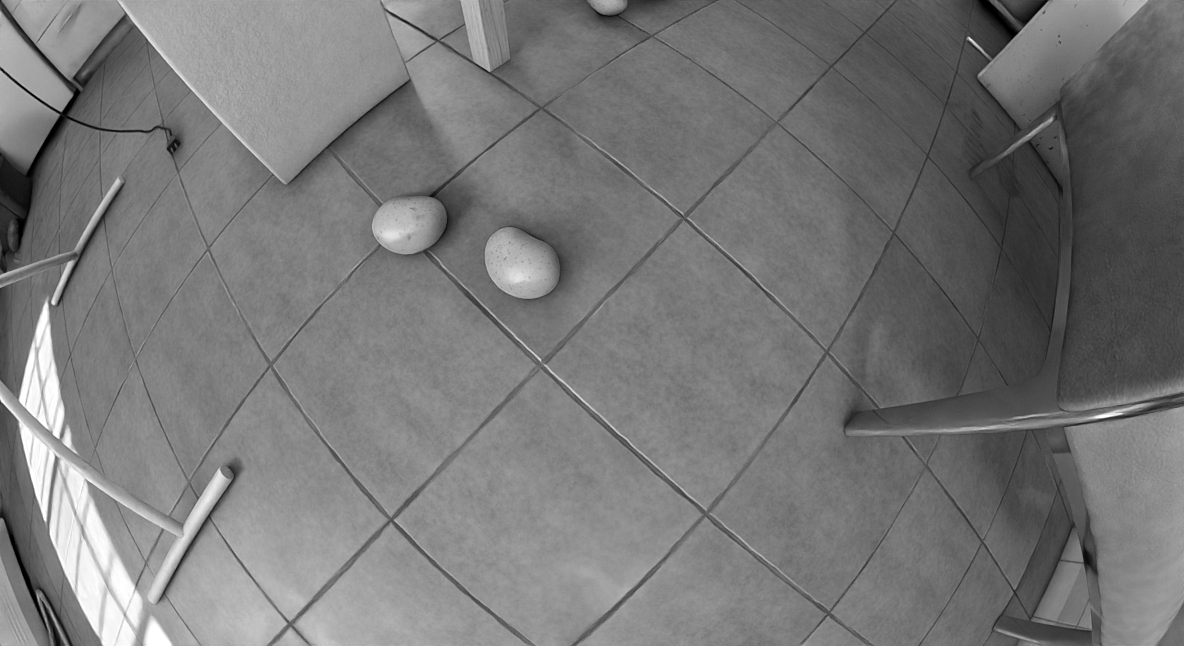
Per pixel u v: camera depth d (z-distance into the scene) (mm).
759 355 470
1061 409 158
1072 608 268
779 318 482
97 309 420
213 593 346
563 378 452
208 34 231
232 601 348
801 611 398
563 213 497
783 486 436
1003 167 608
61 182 478
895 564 413
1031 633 273
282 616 355
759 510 428
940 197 555
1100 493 123
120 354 409
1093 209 177
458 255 478
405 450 424
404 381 441
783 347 474
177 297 441
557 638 383
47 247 432
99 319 416
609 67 559
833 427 454
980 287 520
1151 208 90
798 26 629
